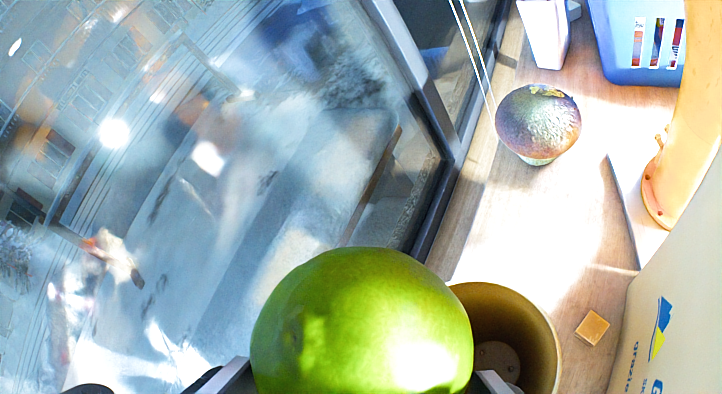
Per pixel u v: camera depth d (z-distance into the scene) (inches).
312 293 3.13
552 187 16.20
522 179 17.48
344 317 2.83
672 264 6.22
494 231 16.76
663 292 6.48
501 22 47.16
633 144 14.47
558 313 12.66
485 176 36.27
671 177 9.74
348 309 2.88
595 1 12.58
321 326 2.84
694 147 7.60
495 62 45.49
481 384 3.18
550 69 20.55
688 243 5.29
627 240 12.40
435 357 2.74
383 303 2.93
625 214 12.93
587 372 10.40
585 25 20.90
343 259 3.48
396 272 3.31
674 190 9.80
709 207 4.28
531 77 21.10
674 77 13.37
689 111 7.24
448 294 3.41
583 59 19.38
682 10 9.44
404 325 2.81
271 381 2.79
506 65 44.15
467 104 40.23
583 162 15.85
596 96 17.37
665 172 10.19
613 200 13.80
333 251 3.78
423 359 2.68
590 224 13.96
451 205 36.57
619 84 16.51
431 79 30.10
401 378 2.54
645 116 14.70
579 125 13.58
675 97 13.84
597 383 9.85
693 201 5.18
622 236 12.65
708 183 4.36
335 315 2.86
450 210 36.29
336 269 3.34
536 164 16.86
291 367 2.70
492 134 38.92
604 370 9.99
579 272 13.10
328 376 2.56
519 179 17.59
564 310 12.57
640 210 12.21
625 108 15.76
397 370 2.56
